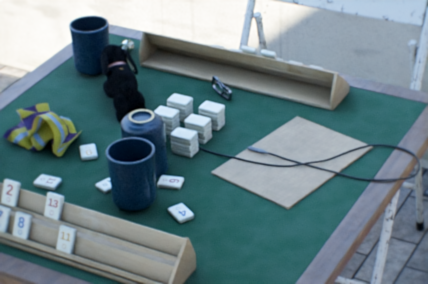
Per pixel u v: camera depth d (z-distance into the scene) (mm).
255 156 1995
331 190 1905
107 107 2164
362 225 1818
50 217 1781
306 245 1780
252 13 2719
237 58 2208
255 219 1843
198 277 1722
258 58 2176
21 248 1793
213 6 3359
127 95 2099
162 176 1943
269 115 2119
